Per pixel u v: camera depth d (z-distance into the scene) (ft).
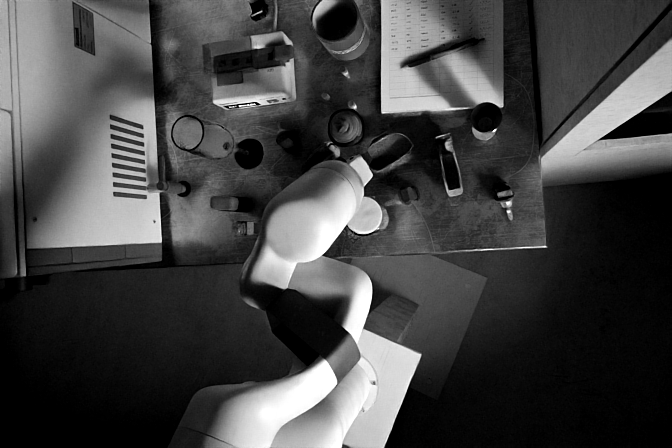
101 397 6.735
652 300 5.189
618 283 5.268
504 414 5.512
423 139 2.849
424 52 2.812
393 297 5.585
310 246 1.611
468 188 2.785
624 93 1.481
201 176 3.177
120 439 6.654
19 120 2.201
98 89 2.701
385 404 3.096
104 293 6.755
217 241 3.142
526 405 5.460
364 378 3.023
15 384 7.072
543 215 2.690
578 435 5.331
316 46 3.012
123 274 6.691
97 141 2.665
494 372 5.546
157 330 6.554
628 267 5.248
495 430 5.532
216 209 3.148
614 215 5.290
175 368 6.481
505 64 2.751
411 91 2.825
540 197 2.695
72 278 6.880
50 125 2.366
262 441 1.466
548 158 2.887
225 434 1.407
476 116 2.610
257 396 1.467
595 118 1.823
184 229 3.198
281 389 1.486
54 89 2.405
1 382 7.130
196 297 6.429
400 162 2.878
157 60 3.268
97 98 2.688
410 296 5.738
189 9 3.219
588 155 2.869
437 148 2.830
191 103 3.203
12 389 7.083
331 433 2.209
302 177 1.782
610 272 5.288
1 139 2.108
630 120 2.749
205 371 6.379
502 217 2.739
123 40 2.935
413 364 3.060
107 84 2.773
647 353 5.190
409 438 5.753
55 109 2.403
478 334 5.594
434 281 5.677
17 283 2.699
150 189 3.042
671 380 5.133
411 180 2.861
